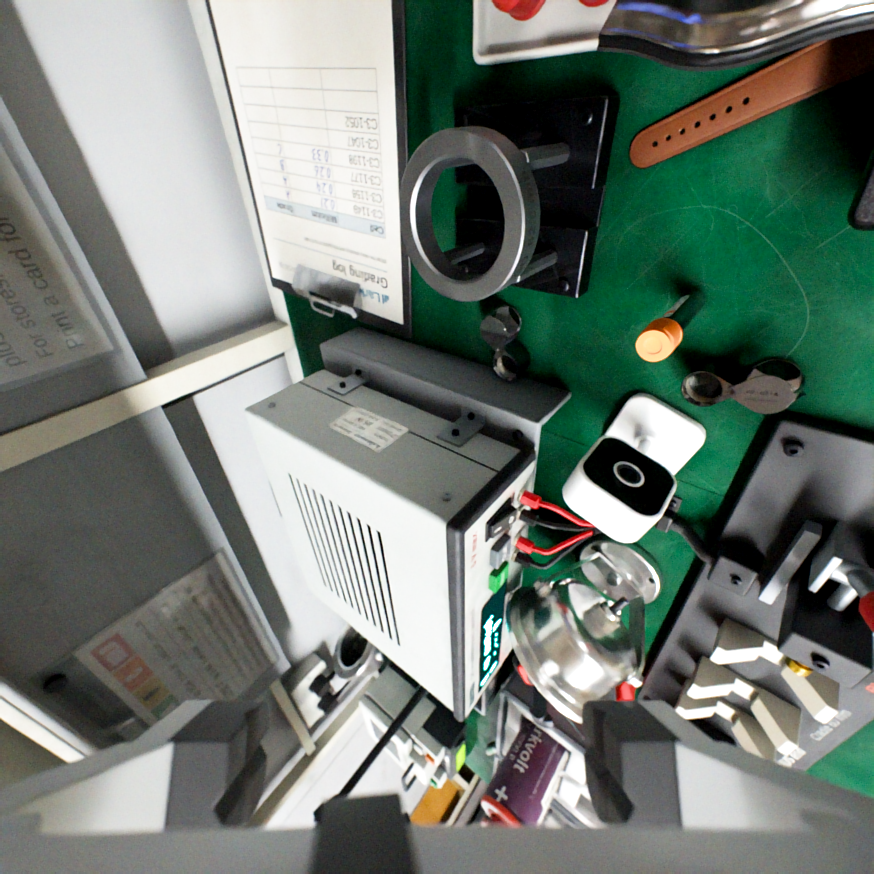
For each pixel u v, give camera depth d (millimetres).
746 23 120
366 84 321
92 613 498
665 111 226
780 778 57
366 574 389
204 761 66
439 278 265
